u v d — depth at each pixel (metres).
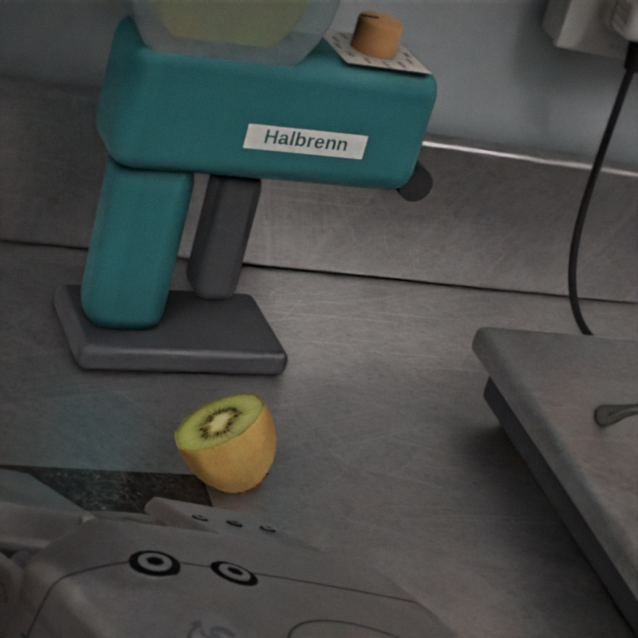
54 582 0.230
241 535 0.304
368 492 0.675
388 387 0.764
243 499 0.645
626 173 0.882
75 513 0.274
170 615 0.222
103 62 0.771
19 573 0.245
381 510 0.665
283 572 0.254
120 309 0.706
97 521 0.249
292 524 0.638
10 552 0.267
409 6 0.804
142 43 0.637
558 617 0.628
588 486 0.641
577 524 0.662
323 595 0.250
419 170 0.725
